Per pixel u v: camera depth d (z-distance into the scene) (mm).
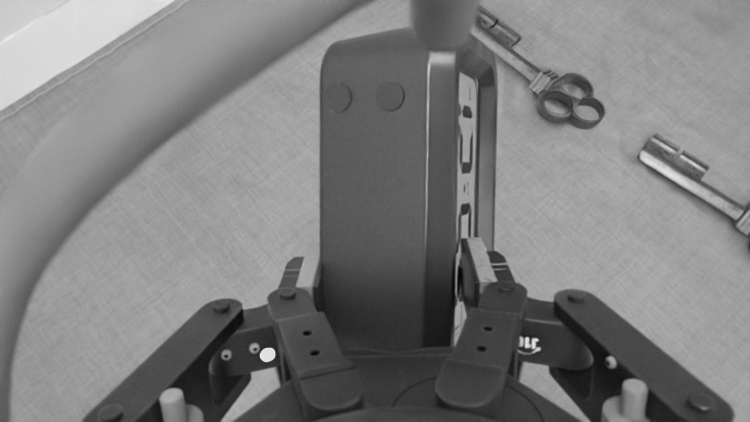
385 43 189
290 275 203
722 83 459
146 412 133
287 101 455
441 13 54
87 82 462
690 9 483
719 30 477
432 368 144
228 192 429
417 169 185
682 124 447
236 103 455
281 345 155
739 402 377
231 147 442
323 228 199
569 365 171
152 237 417
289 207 425
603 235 416
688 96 456
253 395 379
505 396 134
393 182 188
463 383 125
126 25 482
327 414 120
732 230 417
